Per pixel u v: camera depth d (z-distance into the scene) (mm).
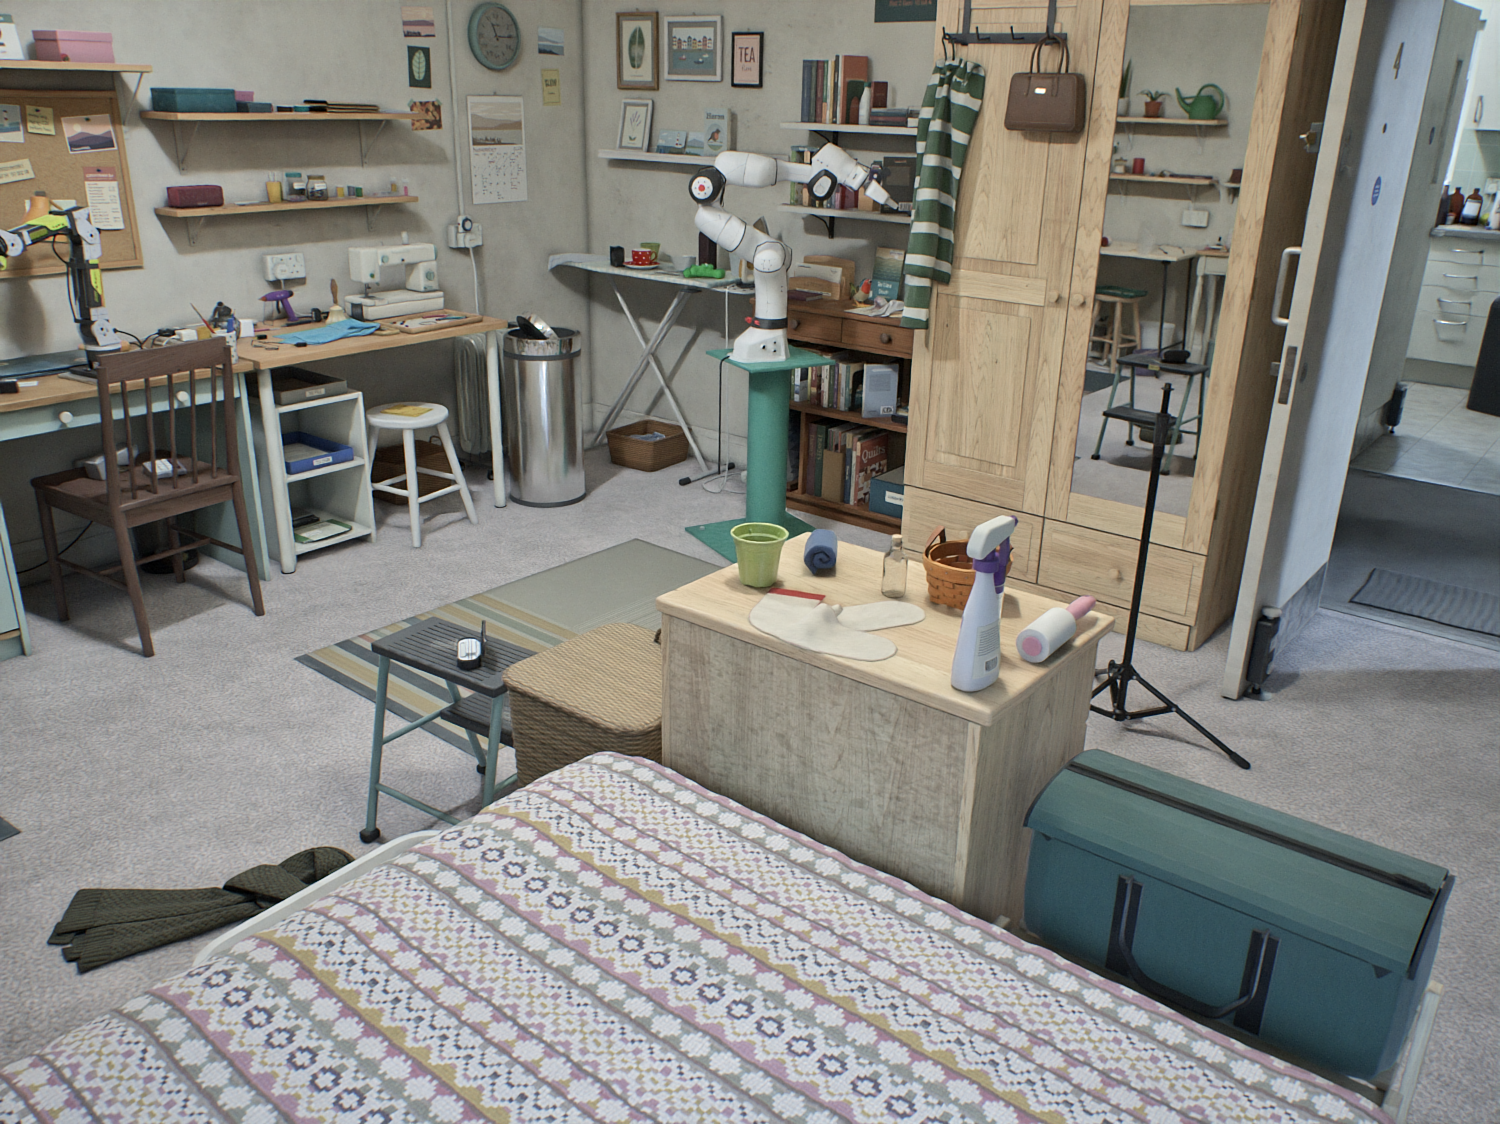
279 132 4353
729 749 1949
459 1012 1395
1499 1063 2174
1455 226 7243
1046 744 1855
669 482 5229
